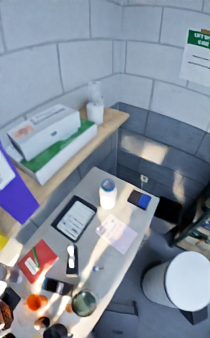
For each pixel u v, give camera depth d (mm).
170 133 1014
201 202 1143
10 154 406
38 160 387
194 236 1173
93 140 536
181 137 982
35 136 370
